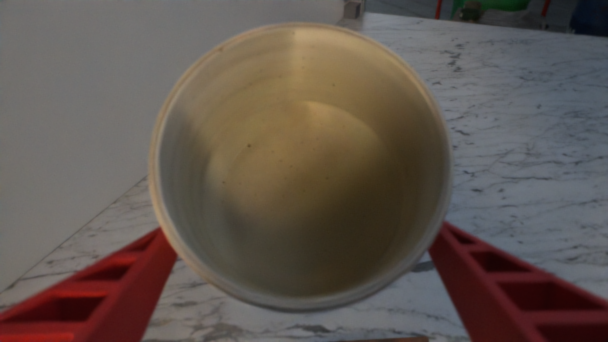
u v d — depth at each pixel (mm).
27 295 388
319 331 352
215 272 95
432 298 377
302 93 153
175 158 117
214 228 147
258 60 126
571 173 528
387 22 1069
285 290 140
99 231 456
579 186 506
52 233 427
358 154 162
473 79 769
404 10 3765
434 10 3748
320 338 347
